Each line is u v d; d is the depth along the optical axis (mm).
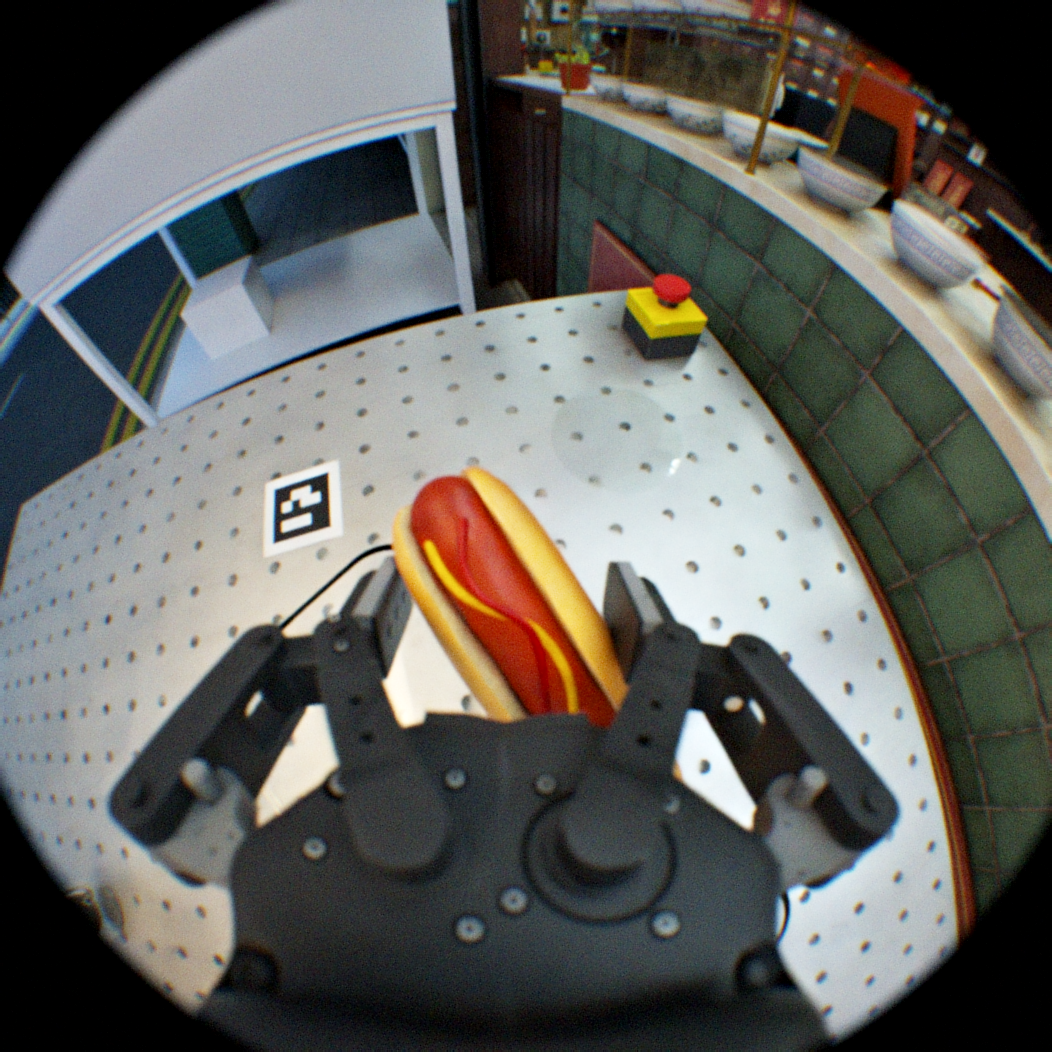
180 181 509
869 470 358
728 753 85
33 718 236
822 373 380
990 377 197
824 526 343
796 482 368
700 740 269
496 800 55
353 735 57
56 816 192
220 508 355
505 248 1509
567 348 438
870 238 286
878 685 276
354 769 51
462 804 53
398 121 640
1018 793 177
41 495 375
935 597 300
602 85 499
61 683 261
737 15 221
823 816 52
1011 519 202
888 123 240
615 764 55
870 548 383
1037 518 176
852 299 300
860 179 244
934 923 161
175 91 322
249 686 69
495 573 112
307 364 440
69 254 453
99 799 216
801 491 359
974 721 250
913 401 278
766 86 344
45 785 204
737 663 86
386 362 434
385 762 53
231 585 325
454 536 110
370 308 1239
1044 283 537
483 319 463
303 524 346
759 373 483
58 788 208
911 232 215
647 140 453
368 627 98
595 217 717
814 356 382
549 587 113
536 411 397
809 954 178
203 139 457
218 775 54
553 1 965
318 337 1184
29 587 308
